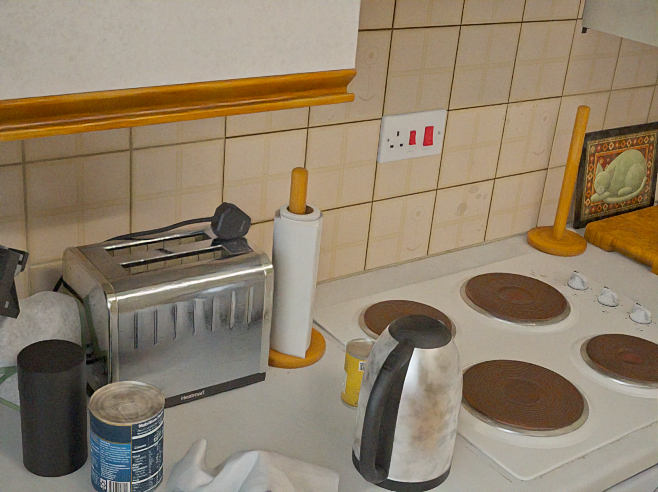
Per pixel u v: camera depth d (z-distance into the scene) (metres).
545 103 1.847
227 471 1.064
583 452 1.255
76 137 1.282
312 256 1.331
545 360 1.472
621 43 1.919
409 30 1.564
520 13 1.706
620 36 1.753
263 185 1.508
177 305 1.206
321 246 1.636
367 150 1.613
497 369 1.404
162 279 1.194
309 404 1.313
